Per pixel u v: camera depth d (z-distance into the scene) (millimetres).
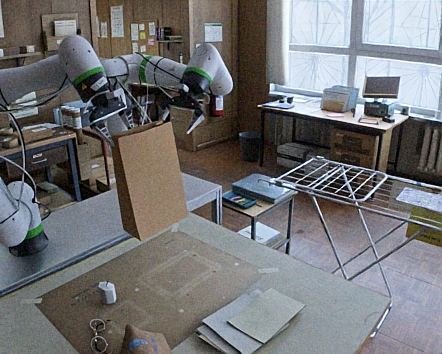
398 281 2242
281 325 939
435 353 1654
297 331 945
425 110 3610
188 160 4480
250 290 1115
